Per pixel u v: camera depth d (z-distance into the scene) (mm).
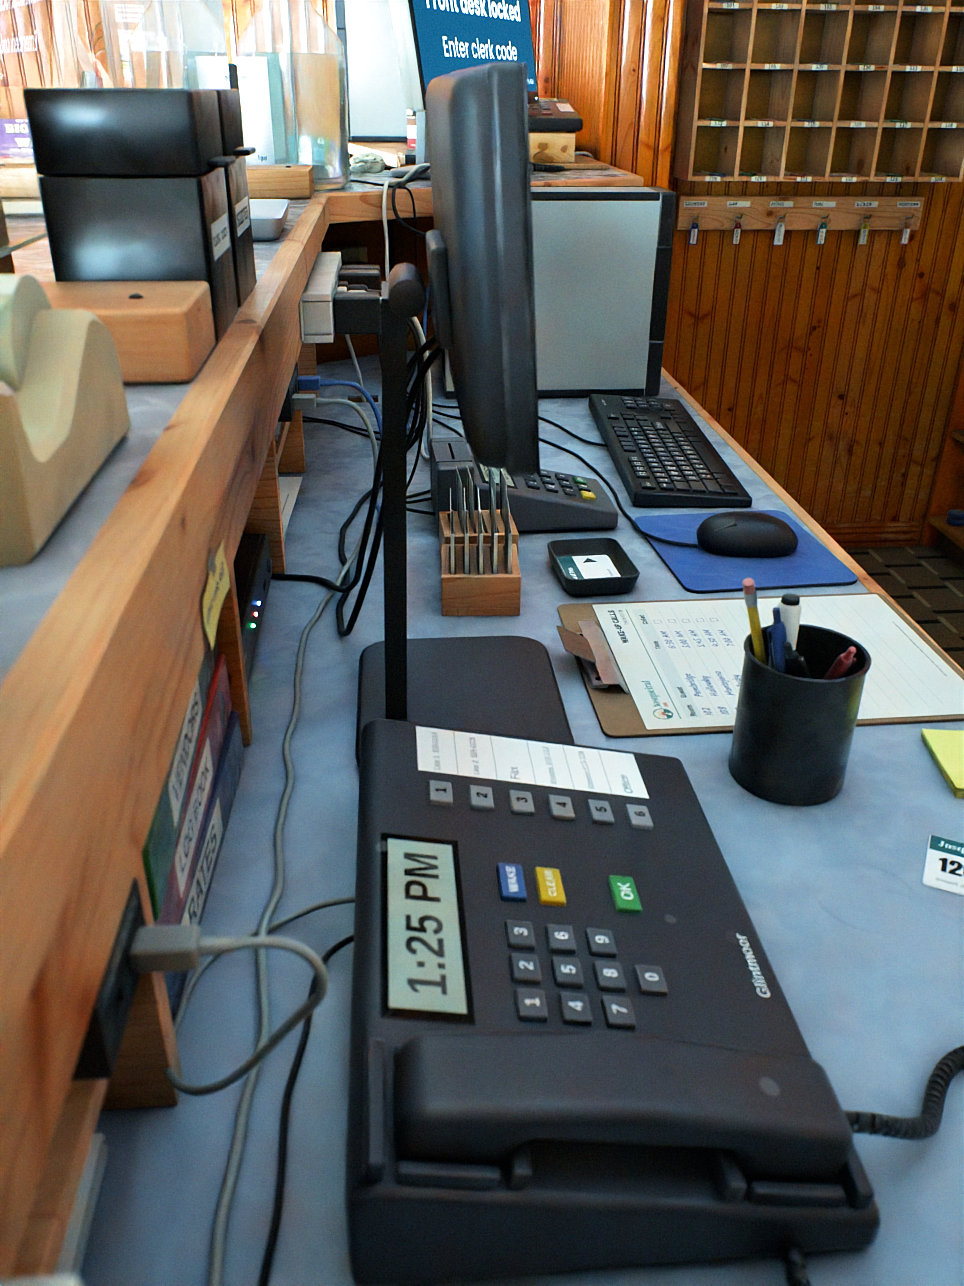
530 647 887
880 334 2861
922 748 780
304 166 1454
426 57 1550
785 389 2913
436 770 647
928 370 2923
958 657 2538
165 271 606
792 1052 500
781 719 688
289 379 970
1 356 373
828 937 605
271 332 731
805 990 569
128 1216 452
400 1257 412
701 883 602
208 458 468
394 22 1517
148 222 593
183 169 582
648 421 1467
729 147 2524
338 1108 500
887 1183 469
